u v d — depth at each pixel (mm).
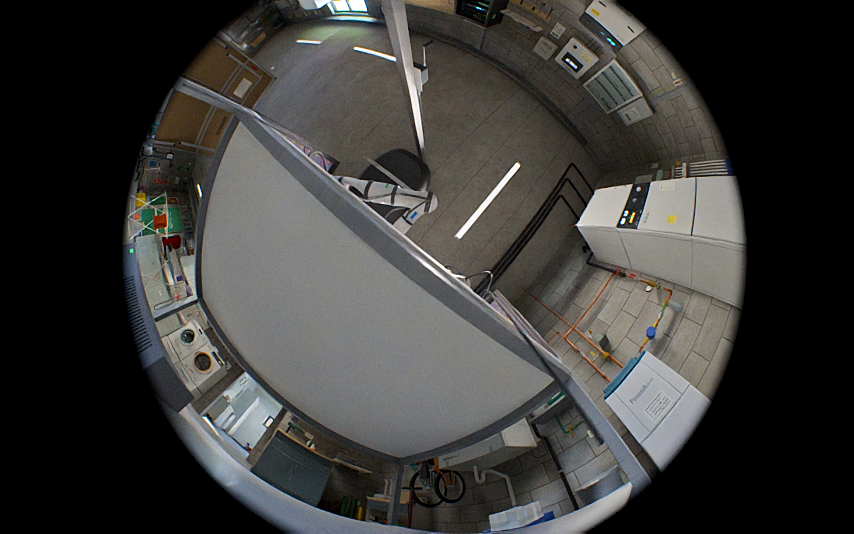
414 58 1730
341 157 2106
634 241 767
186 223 1679
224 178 323
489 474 702
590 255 1560
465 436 550
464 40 1430
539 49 928
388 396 477
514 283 2460
